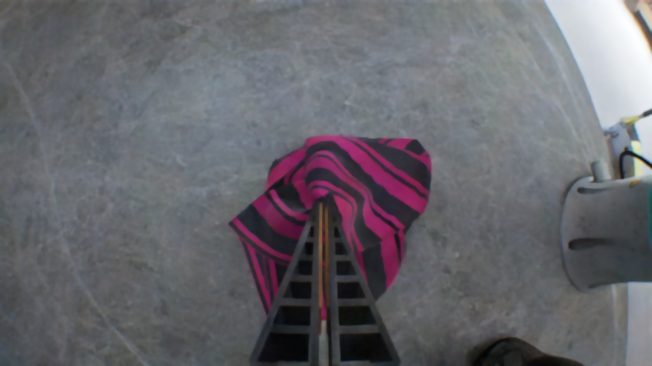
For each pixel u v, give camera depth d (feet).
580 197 0.887
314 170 0.666
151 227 0.830
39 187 0.813
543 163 0.972
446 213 0.903
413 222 0.891
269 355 0.312
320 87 0.959
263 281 0.823
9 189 0.794
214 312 0.796
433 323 0.831
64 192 0.822
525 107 1.016
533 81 1.051
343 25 1.022
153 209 0.842
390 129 0.946
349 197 0.635
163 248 0.821
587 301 0.871
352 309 0.349
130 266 0.798
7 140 0.834
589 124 1.043
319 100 0.949
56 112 0.879
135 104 0.907
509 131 0.984
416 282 0.854
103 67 0.931
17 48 0.934
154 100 0.915
